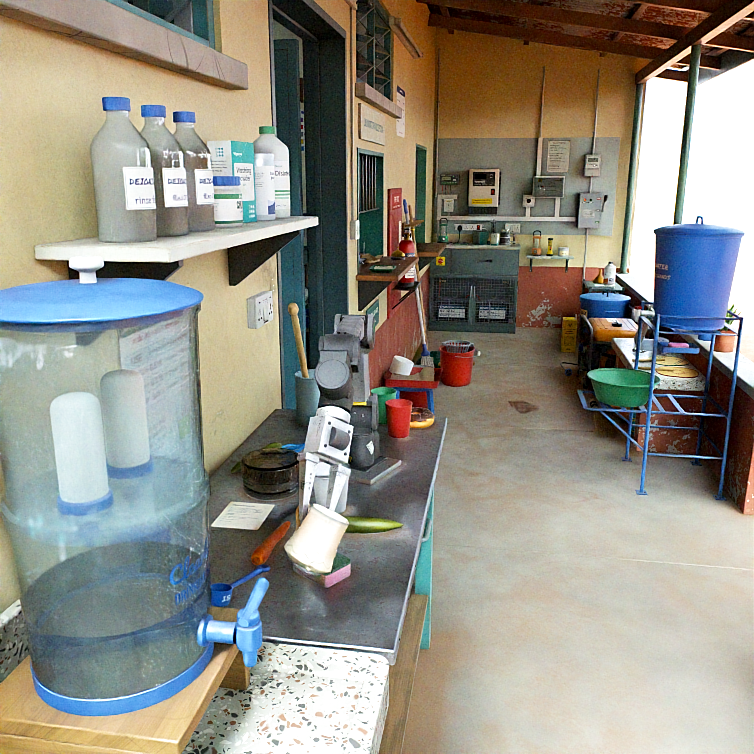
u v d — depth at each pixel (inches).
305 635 45.27
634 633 96.23
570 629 97.08
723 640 94.78
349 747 35.32
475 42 270.77
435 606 102.29
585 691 85.35
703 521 127.68
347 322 58.22
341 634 45.37
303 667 41.97
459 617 99.73
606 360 204.76
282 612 47.67
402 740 67.41
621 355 177.51
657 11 197.57
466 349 218.51
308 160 125.67
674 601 103.52
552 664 90.09
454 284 294.79
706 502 135.17
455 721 80.62
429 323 285.99
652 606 102.31
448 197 285.14
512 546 118.99
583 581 108.65
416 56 205.60
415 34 212.28
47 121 42.78
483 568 112.27
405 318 218.45
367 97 132.13
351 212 131.29
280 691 40.44
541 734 78.74
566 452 159.83
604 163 273.46
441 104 278.36
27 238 41.44
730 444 138.83
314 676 41.66
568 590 106.28
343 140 123.82
